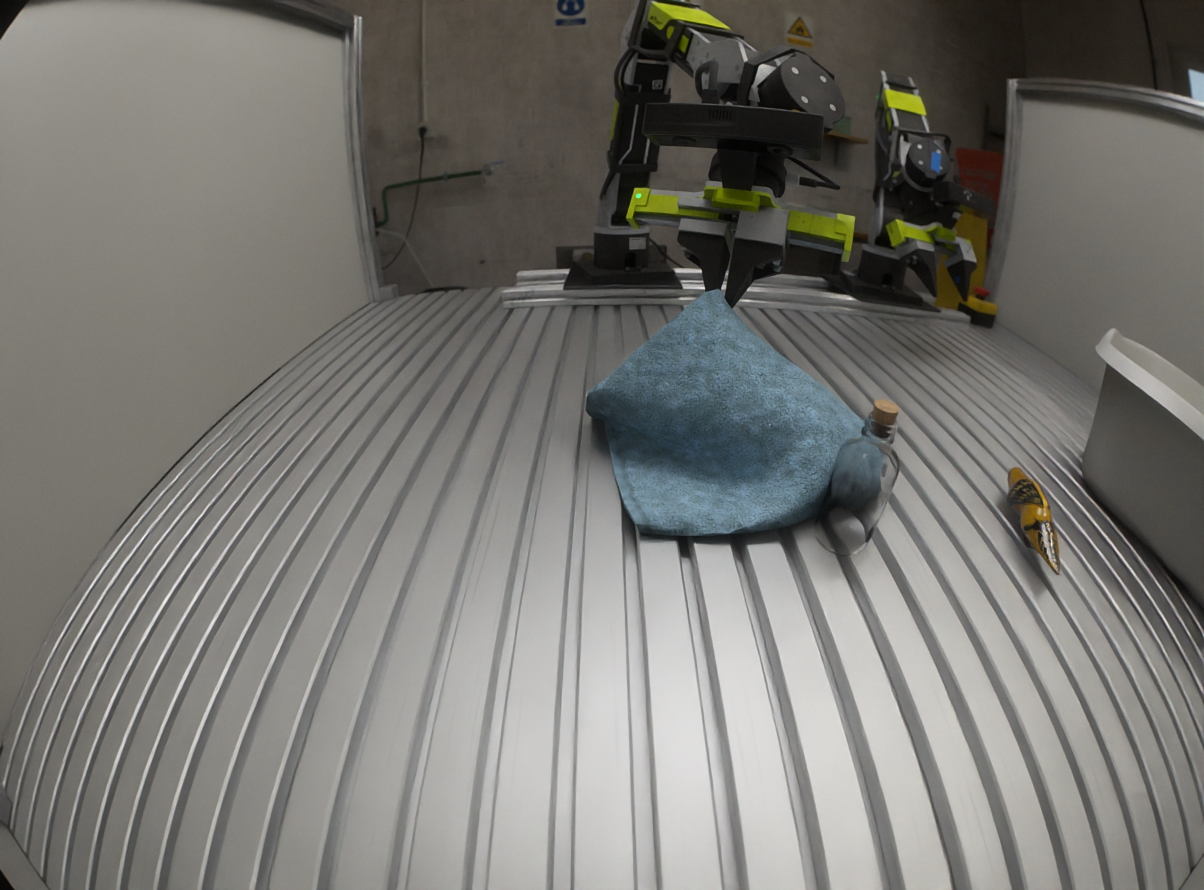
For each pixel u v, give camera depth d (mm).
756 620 243
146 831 78
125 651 163
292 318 568
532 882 121
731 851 138
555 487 326
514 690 196
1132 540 235
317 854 112
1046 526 229
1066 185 488
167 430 335
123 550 236
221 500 302
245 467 351
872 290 699
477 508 308
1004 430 402
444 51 1399
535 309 692
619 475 330
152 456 312
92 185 159
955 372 526
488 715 188
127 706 132
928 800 132
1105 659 158
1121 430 241
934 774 144
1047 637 192
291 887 94
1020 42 1119
